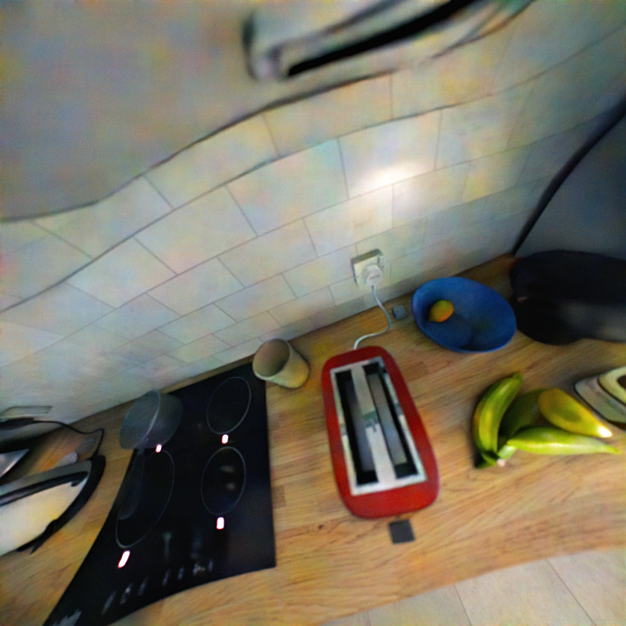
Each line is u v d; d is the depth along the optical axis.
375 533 0.265
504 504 0.238
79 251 0.230
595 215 0.330
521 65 0.200
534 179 0.354
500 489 0.251
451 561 0.220
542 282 0.307
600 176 0.307
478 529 0.231
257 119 0.191
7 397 0.426
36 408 0.494
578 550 0.201
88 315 0.315
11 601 0.350
